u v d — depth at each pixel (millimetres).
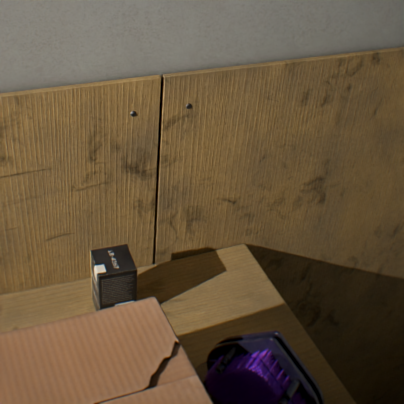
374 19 910
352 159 1019
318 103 930
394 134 1032
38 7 708
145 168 862
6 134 756
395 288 1273
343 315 1241
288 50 875
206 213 947
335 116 957
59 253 875
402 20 933
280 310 874
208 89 841
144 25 771
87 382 569
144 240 924
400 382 1529
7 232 824
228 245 1000
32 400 544
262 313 868
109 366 590
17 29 711
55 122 775
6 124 750
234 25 821
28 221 828
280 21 847
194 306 874
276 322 853
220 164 911
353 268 1171
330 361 1316
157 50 795
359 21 900
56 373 576
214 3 795
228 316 860
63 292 880
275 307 879
